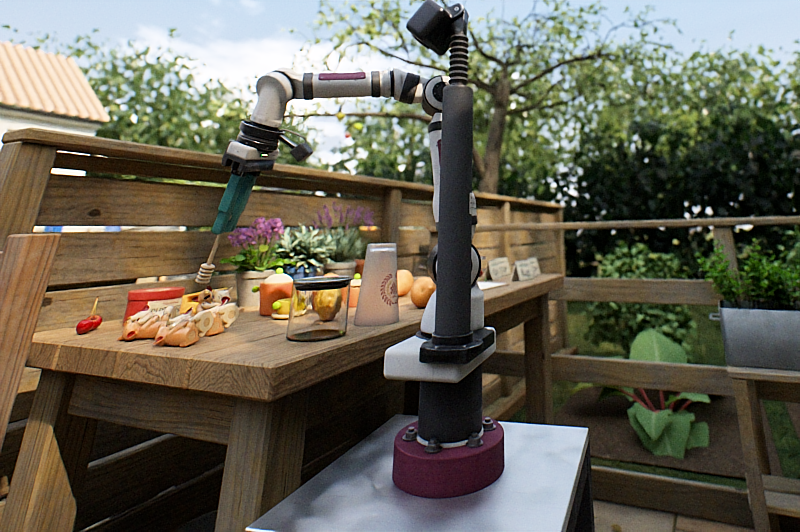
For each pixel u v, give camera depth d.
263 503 0.651
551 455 0.745
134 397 0.808
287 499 0.636
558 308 4.105
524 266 1.696
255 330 0.884
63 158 1.079
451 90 0.771
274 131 0.790
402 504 0.619
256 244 1.501
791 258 3.244
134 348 0.758
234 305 0.883
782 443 2.319
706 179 6.223
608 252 6.283
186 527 0.912
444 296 0.670
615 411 2.759
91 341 0.818
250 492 0.653
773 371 1.374
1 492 0.917
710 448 2.269
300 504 0.624
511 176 6.333
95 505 1.045
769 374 1.356
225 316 0.865
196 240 1.329
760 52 19.890
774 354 1.403
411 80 0.861
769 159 5.946
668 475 2.032
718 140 6.465
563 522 0.575
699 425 2.414
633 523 1.618
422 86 0.866
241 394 0.648
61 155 1.076
